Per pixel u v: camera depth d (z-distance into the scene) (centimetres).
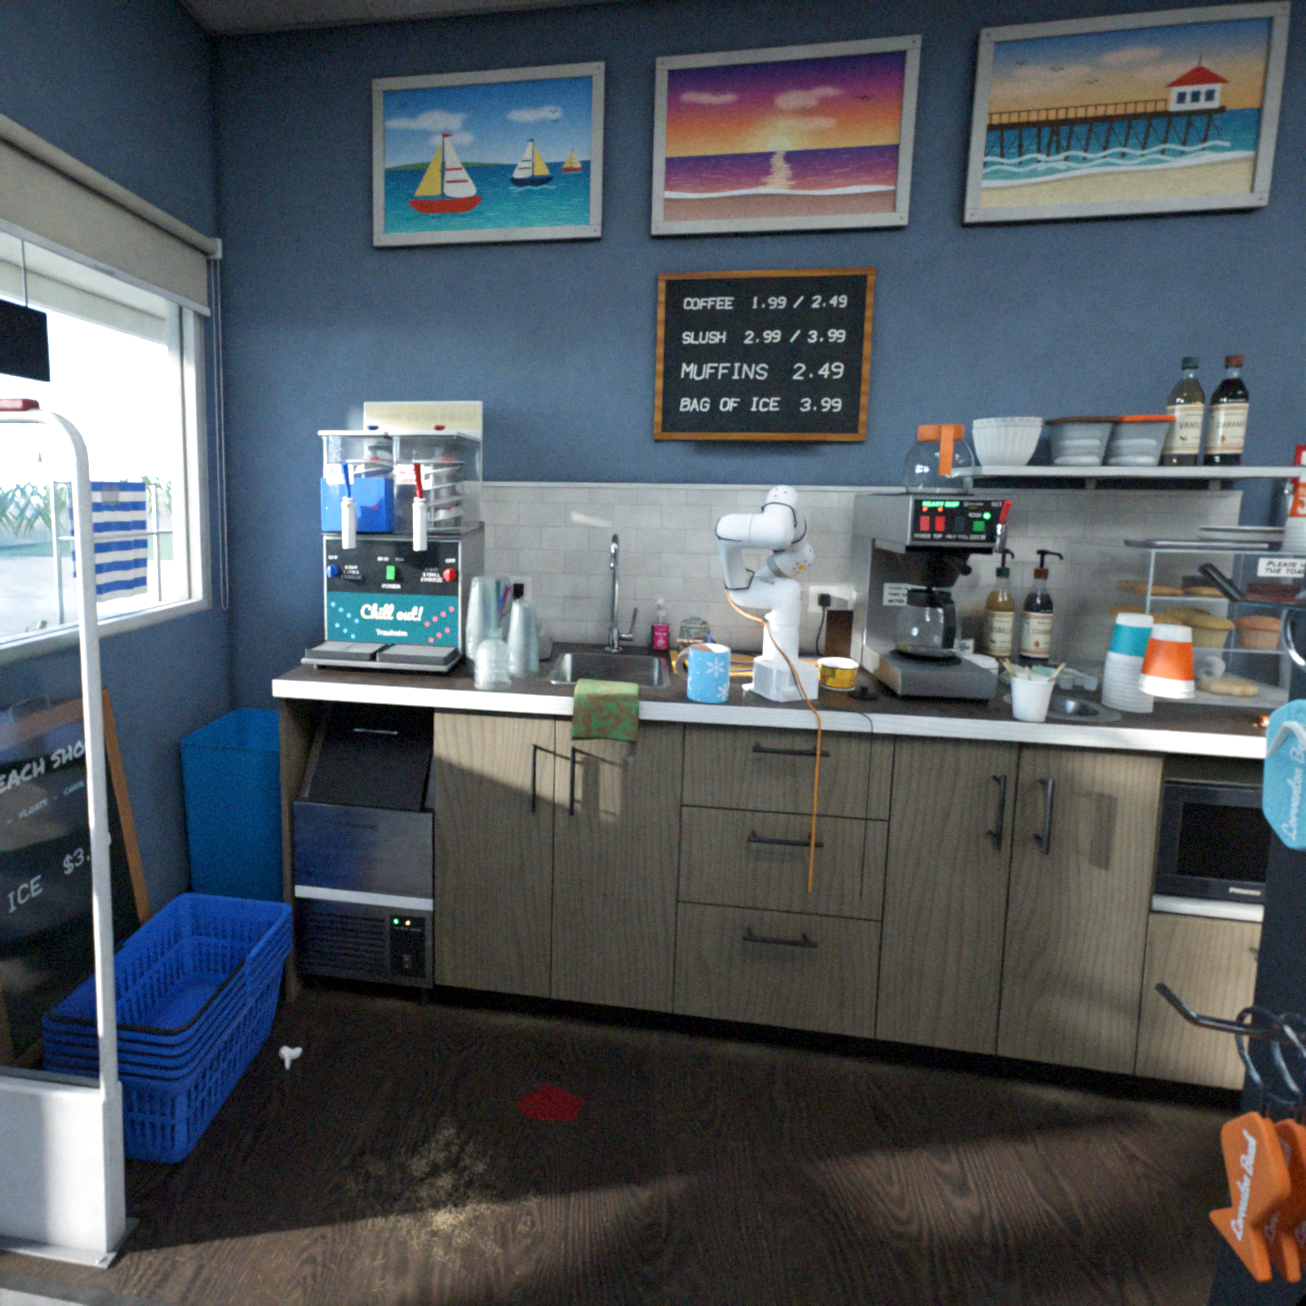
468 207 217.7
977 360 201.9
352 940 185.4
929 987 162.8
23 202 157.8
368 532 203.4
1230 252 190.3
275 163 227.5
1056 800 154.5
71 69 172.4
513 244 218.6
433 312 224.5
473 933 178.9
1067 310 197.3
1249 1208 24.1
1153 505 197.6
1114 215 191.6
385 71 219.3
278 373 234.4
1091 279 195.6
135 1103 141.6
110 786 181.3
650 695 169.1
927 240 200.8
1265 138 184.2
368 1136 150.5
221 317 235.5
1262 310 190.5
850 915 163.9
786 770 162.8
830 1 198.7
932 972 162.3
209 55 225.6
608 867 171.7
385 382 229.1
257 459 238.5
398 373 228.2
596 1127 153.1
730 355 210.5
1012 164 194.2
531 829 173.8
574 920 174.4
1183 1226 135.6
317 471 235.7
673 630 221.5
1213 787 153.4
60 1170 127.5
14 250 400.8
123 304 514.9
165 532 510.7
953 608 166.5
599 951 174.2
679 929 170.5
